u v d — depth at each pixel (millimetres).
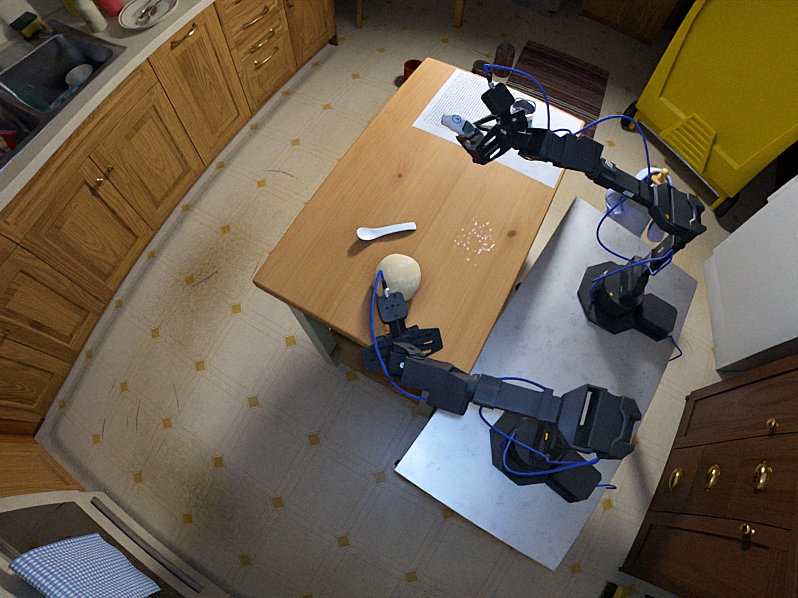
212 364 1814
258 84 2077
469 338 954
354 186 1084
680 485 1425
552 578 1522
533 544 939
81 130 1248
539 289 1162
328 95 2351
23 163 1102
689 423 1612
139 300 1911
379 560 1556
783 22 1310
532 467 939
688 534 1215
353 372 1815
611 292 1073
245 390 1780
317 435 1724
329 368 1819
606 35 2671
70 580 855
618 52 2601
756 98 1515
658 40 2704
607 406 613
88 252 1557
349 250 1022
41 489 1267
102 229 1583
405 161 1112
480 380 671
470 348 946
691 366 1829
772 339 1432
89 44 1325
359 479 1668
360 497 1643
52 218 1300
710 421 1455
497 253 1024
